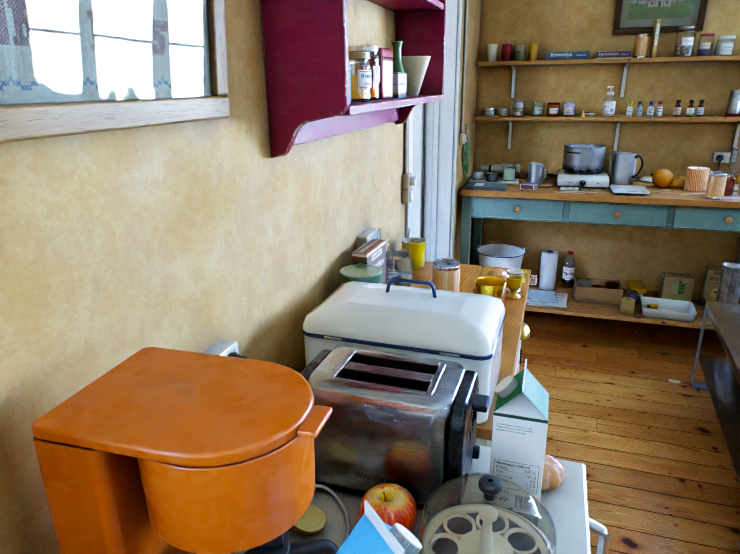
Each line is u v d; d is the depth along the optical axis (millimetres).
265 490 478
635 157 2990
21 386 567
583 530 788
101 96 621
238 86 898
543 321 3570
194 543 481
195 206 818
